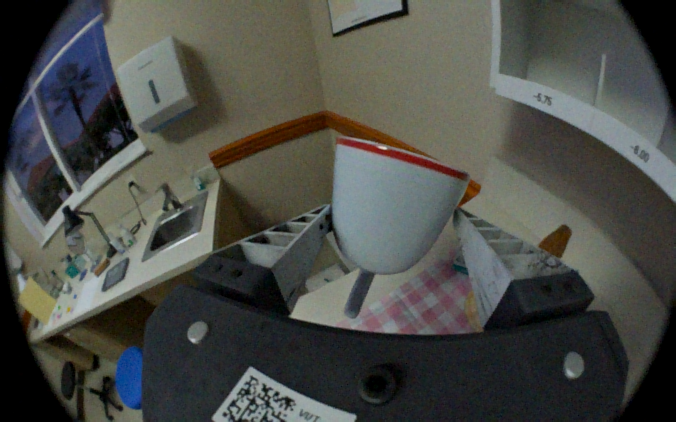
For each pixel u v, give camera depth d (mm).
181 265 503
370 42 467
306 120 970
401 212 81
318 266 1341
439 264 266
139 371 364
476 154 354
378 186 80
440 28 269
